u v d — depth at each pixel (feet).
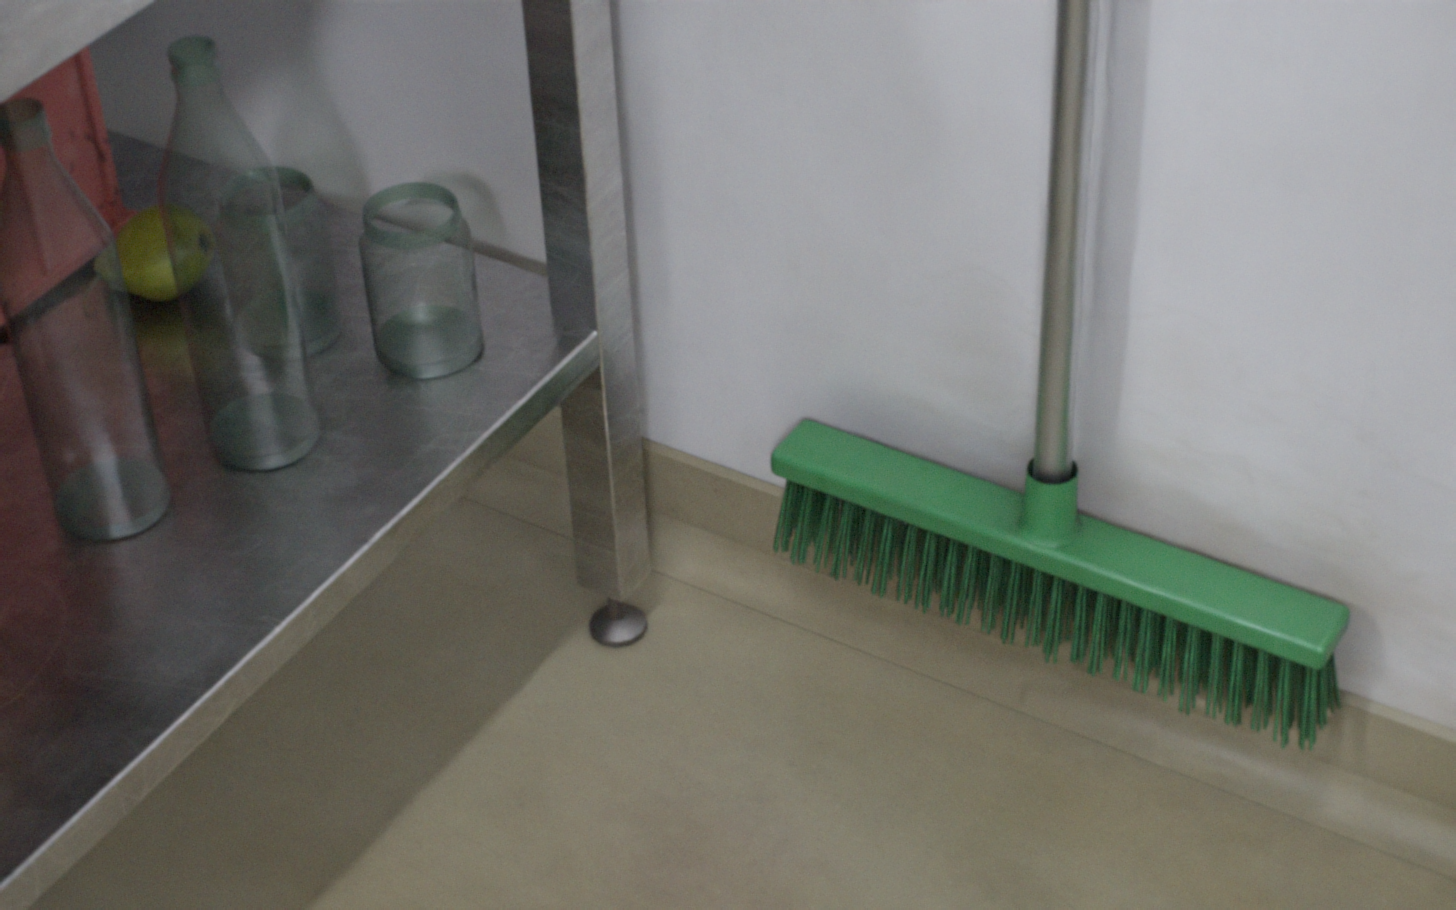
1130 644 5.978
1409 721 5.842
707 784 6.190
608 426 6.093
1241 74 5.129
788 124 5.825
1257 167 5.233
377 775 6.250
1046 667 6.347
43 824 4.821
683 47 5.859
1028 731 6.287
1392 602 5.689
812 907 5.891
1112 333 5.675
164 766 5.016
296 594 5.278
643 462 6.712
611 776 6.221
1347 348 5.368
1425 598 5.634
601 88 5.590
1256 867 5.936
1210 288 5.466
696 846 6.043
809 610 6.614
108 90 7.035
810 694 6.408
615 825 6.101
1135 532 5.973
